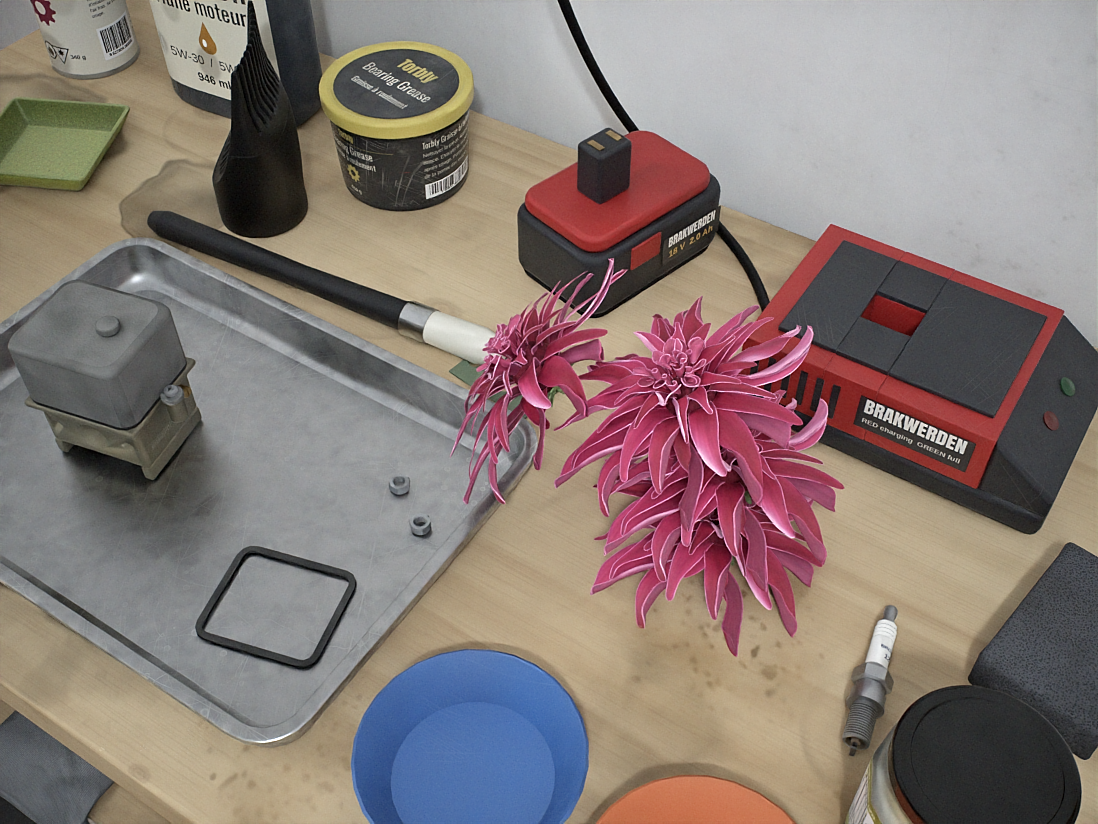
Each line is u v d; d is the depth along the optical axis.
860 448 0.634
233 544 0.608
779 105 0.738
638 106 0.800
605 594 0.591
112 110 0.838
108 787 1.077
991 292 0.651
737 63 0.736
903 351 0.616
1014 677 0.532
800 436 0.578
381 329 0.717
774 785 0.524
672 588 0.572
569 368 0.532
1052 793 0.423
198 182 0.813
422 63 0.781
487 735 0.536
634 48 0.772
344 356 0.679
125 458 0.627
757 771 0.528
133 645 0.567
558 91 0.831
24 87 0.891
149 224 0.768
